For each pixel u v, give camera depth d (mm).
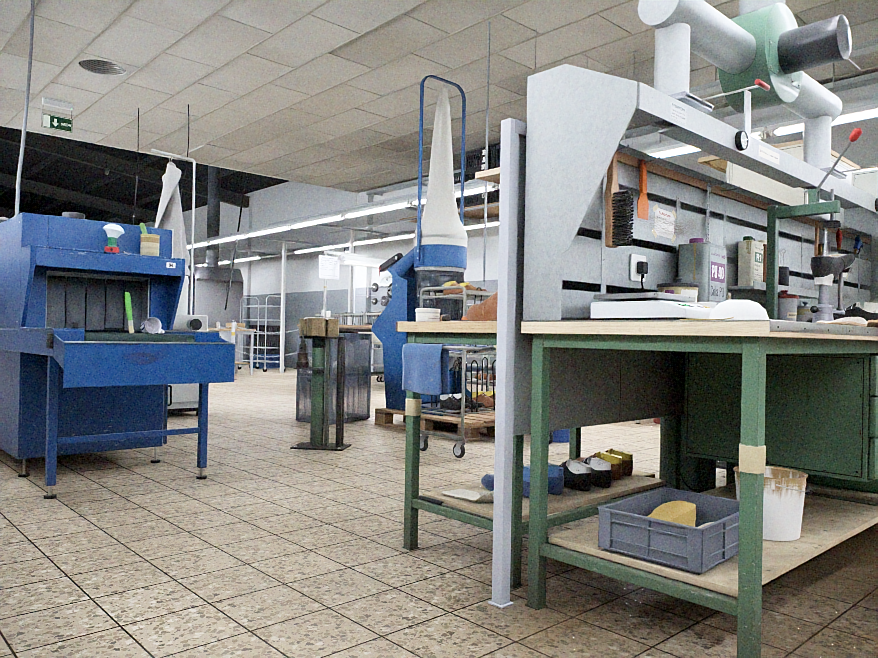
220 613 1965
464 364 4488
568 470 2728
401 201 9405
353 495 3438
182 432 3677
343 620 1934
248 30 6554
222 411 6950
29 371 3705
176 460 4272
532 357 2069
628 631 1899
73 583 2174
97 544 2573
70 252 3633
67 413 3832
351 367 6332
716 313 1685
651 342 1786
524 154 2129
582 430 6059
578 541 2015
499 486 2063
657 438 5657
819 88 3242
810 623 1979
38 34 6739
